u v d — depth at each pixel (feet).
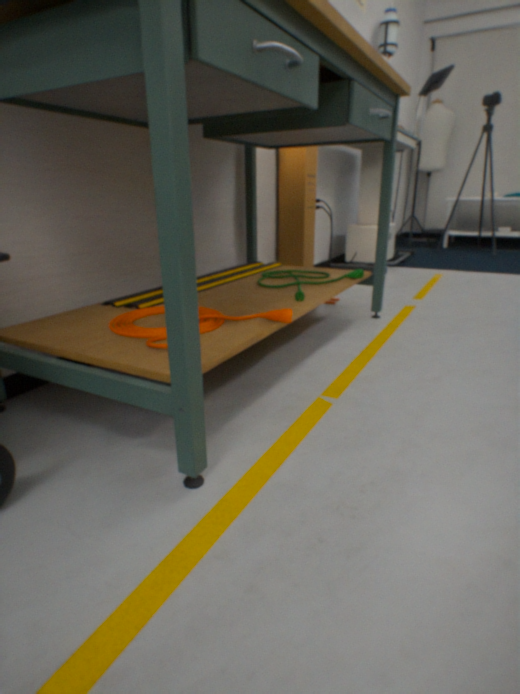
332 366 4.433
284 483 2.644
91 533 2.268
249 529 2.283
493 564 2.051
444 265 10.543
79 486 2.638
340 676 1.582
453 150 15.415
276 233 7.747
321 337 5.336
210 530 2.278
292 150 7.081
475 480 2.652
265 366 4.453
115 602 1.881
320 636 1.726
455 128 15.193
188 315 2.251
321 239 9.687
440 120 14.387
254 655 1.658
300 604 1.862
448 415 3.430
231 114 3.637
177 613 1.828
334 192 9.948
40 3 2.661
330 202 9.824
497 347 4.923
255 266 6.388
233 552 2.137
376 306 6.054
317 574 2.008
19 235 3.661
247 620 1.795
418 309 6.573
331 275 5.687
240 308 4.079
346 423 3.328
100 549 2.165
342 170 10.185
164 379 2.622
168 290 2.217
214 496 2.537
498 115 14.510
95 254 4.374
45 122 3.710
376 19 10.656
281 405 3.624
